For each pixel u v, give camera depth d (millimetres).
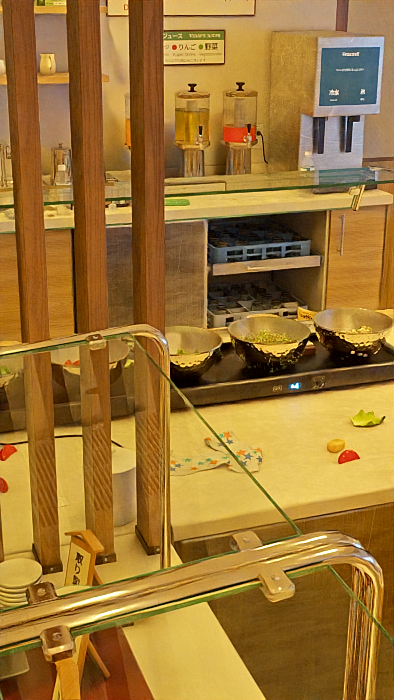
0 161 4713
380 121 5321
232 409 2562
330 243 4707
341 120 4777
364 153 5353
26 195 1598
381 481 2196
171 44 4792
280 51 4832
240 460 2253
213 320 4715
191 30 4802
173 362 2532
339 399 2629
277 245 4682
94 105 1586
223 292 5108
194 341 2726
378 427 2464
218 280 5295
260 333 2758
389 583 2318
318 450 2340
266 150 5149
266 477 2210
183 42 4808
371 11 5096
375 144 5357
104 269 1684
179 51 4816
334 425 2473
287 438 2401
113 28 4684
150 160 1647
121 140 4875
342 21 5062
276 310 4797
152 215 1681
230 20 4859
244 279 5345
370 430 2447
